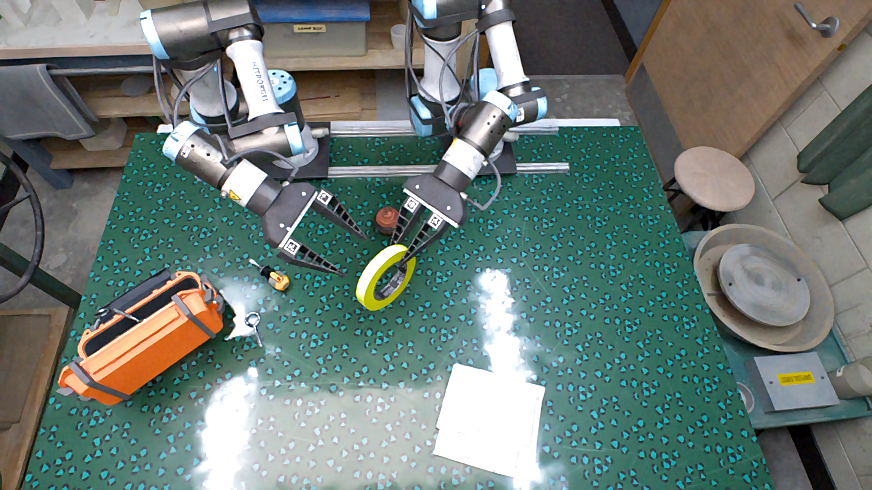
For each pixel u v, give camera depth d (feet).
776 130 5.766
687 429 2.842
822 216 5.192
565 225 3.555
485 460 2.681
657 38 7.531
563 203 3.658
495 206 3.612
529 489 2.638
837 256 5.032
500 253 3.405
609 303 3.245
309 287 3.198
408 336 3.058
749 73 5.645
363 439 2.730
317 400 2.828
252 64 2.441
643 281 3.345
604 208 3.653
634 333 3.142
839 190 4.752
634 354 3.068
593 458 2.736
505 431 2.743
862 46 4.618
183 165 2.156
